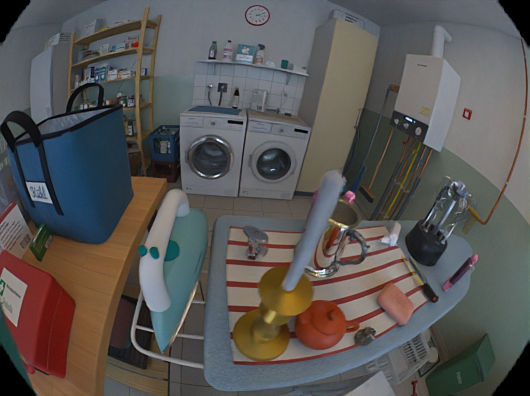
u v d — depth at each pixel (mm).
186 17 1370
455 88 778
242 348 209
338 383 379
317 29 1554
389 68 1593
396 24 1240
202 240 351
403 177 1569
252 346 212
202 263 349
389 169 1775
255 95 1849
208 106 1828
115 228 368
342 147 1912
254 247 343
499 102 406
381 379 253
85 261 268
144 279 183
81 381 76
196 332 869
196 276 310
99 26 1059
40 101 858
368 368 712
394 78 1551
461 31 471
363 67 1426
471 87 644
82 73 1361
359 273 366
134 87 1721
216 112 1597
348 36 1246
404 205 1465
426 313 266
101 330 178
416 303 292
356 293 322
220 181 1899
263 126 1652
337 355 216
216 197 1987
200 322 929
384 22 1347
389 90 1653
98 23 941
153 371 478
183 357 718
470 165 804
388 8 991
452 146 972
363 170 2146
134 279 1031
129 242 349
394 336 234
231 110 1767
